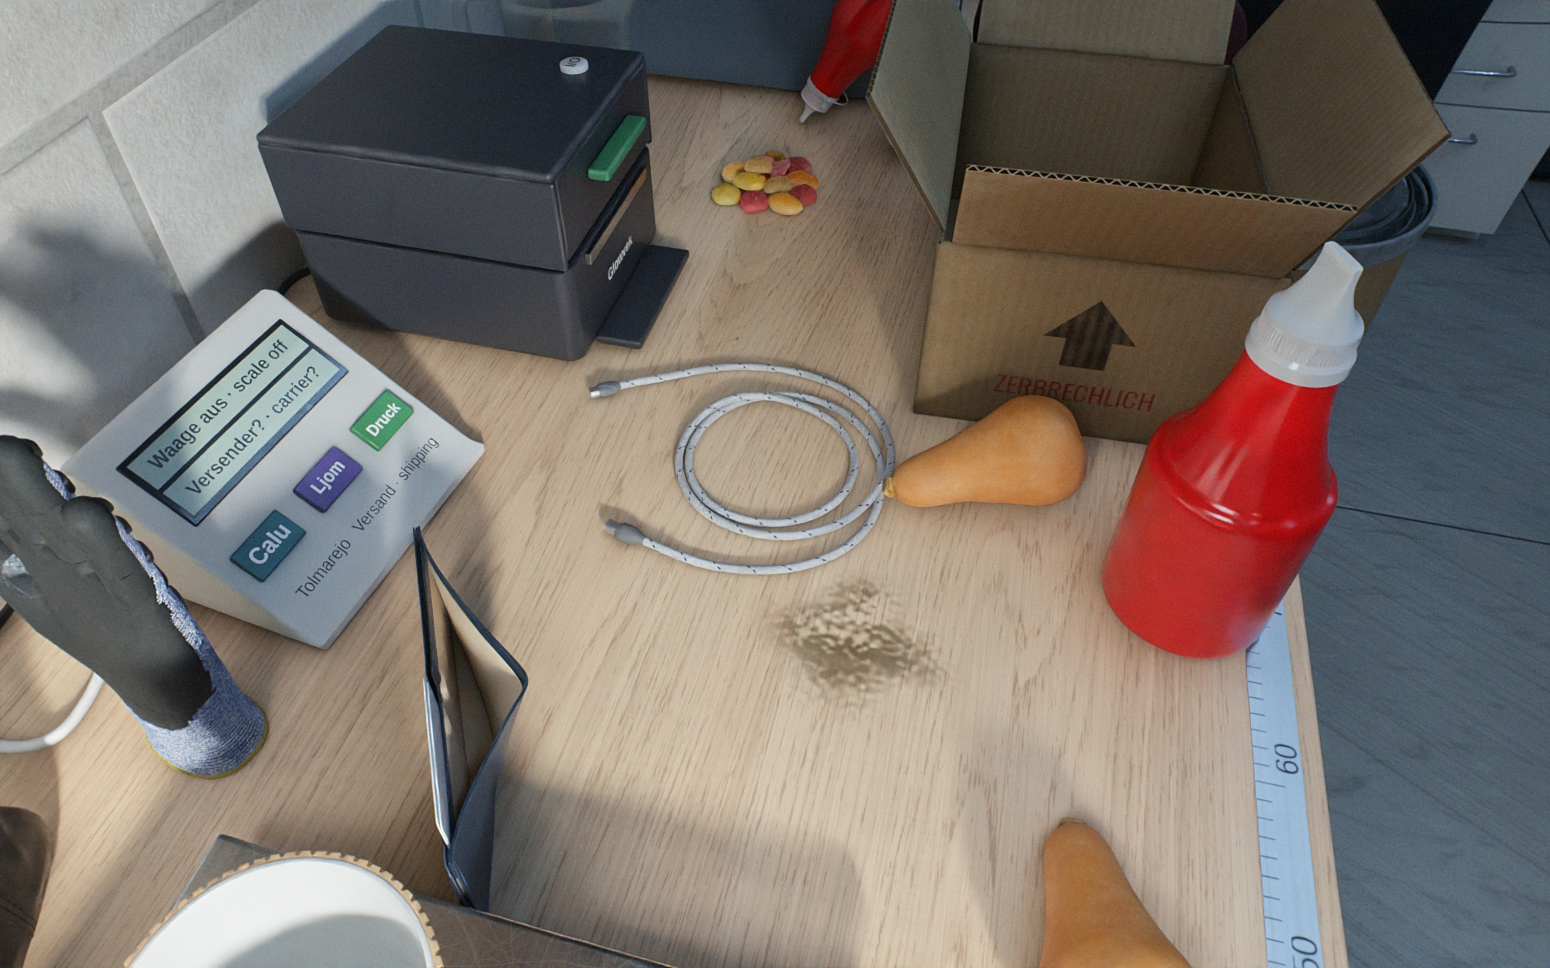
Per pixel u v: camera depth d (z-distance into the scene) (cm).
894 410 71.2
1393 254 130.7
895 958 46.0
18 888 45.3
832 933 46.8
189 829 50.3
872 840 49.8
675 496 65.7
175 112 68.6
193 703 47.9
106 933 46.8
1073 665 56.7
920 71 64.7
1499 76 209.0
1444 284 230.3
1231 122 74.3
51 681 56.3
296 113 68.9
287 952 35.9
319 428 62.5
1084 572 61.2
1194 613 53.7
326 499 60.5
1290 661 56.7
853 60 92.6
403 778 52.2
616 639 58.0
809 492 65.8
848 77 94.7
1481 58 211.1
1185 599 53.4
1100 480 66.4
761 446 68.8
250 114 75.7
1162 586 53.9
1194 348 62.4
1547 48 207.5
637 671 56.5
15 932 44.6
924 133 62.1
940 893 48.0
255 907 33.9
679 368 74.6
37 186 59.3
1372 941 131.1
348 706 55.2
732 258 84.3
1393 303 225.4
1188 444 50.6
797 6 97.2
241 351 61.8
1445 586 170.9
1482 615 166.6
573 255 70.0
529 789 51.8
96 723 54.4
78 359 64.5
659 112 101.9
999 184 52.1
